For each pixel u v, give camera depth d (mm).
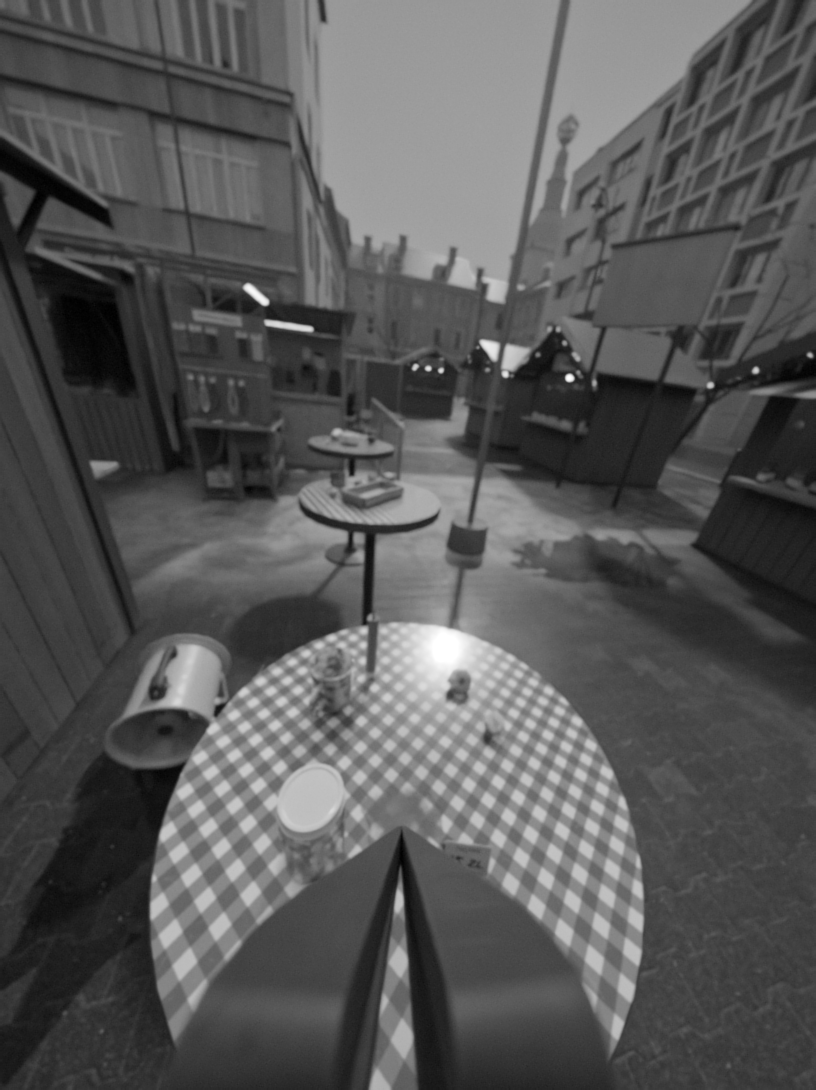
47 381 1503
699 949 1170
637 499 6578
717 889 1322
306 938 56
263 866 434
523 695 723
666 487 7881
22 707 1382
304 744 578
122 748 1352
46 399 1503
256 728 593
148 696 1346
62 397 1574
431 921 61
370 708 654
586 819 525
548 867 466
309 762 553
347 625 2427
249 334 3471
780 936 1222
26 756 1399
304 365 6738
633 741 1859
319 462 5623
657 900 1272
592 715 1982
